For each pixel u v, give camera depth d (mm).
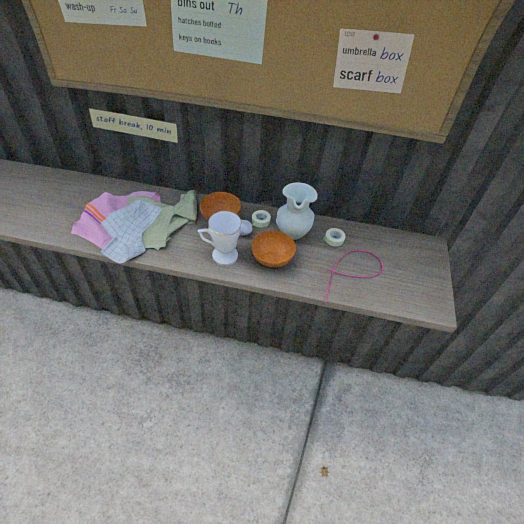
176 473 1605
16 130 1242
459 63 807
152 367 1893
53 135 1235
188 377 1869
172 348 1960
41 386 1808
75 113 1148
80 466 1600
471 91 877
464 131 947
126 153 1243
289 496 1566
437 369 1767
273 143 1100
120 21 895
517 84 829
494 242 1167
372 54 835
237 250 1125
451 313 1016
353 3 770
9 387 1795
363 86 892
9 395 1771
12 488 1537
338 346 1803
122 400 1787
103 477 1579
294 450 1681
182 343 1979
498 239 1152
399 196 1119
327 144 1046
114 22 899
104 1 867
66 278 1886
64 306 2089
